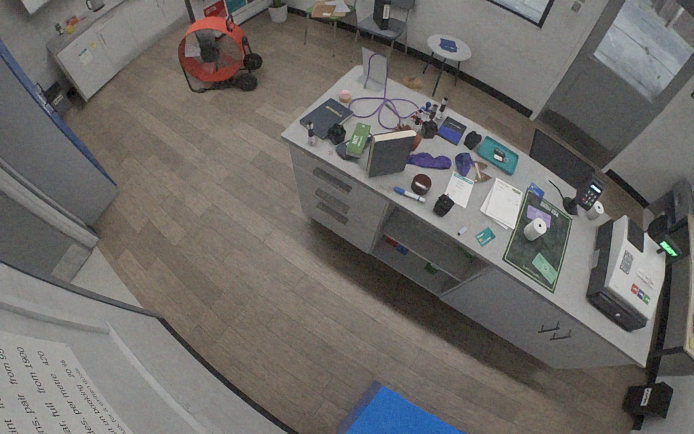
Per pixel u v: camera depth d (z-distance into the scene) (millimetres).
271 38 3183
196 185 2260
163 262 1967
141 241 2031
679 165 1643
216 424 1003
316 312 1862
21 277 658
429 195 1202
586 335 1021
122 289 1851
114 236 2037
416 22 2674
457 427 1510
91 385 596
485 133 1369
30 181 1340
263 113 2603
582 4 1466
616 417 1365
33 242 1365
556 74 2138
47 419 335
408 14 2539
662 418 1027
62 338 654
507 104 2773
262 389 1625
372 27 2543
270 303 1879
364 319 1848
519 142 2549
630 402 1340
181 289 1887
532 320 1253
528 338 1440
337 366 1710
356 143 1240
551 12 1731
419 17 2604
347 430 1271
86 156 1739
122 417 593
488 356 1721
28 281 688
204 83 2819
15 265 651
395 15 2742
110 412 565
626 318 869
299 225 2128
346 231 1836
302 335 1793
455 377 1668
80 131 2577
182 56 2321
